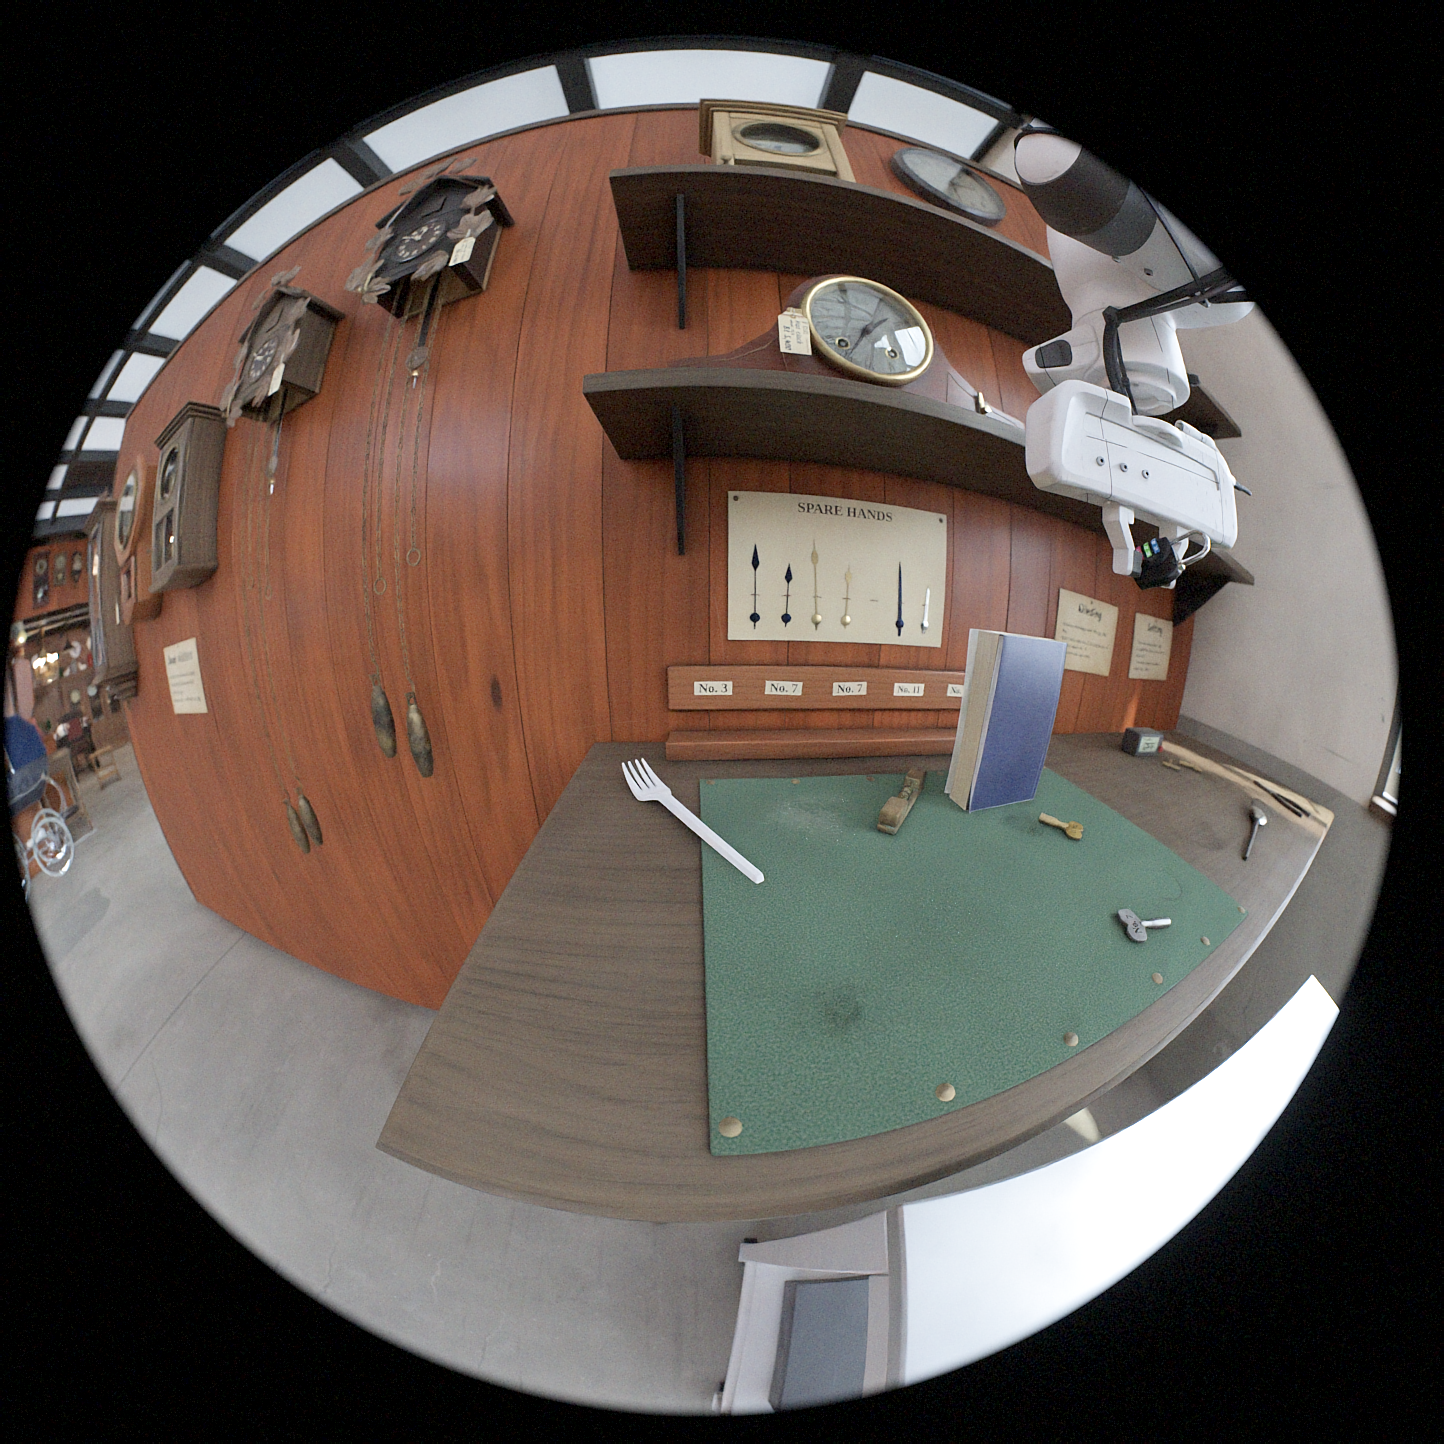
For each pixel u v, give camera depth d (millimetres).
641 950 219
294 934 776
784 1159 99
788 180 165
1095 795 354
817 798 396
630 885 278
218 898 776
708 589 515
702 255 320
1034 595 510
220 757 580
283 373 260
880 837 324
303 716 555
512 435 436
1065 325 262
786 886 272
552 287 351
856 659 546
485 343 378
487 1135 98
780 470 465
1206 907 142
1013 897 228
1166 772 382
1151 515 149
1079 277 76
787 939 223
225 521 409
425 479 446
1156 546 142
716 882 278
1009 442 274
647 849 322
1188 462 103
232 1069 335
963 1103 104
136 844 864
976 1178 367
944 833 320
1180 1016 86
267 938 811
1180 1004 92
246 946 764
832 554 497
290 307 197
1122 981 130
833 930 227
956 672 539
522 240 303
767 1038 158
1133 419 111
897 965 193
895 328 275
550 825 353
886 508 475
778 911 248
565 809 382
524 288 346
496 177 212
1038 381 164
